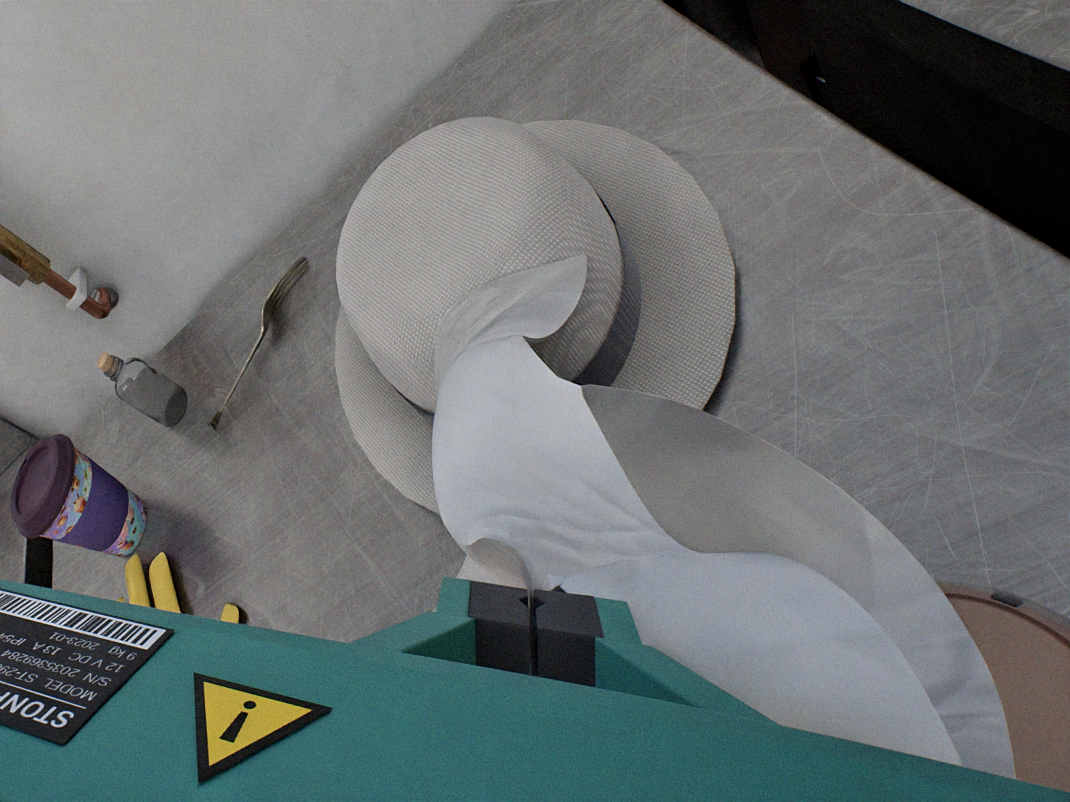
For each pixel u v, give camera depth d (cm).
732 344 39.0
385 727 6.9
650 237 44.4
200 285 84.2
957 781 6.2
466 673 7.8
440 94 65.2
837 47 58.4
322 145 76.1
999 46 37.2
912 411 32.7
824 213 38.7
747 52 71.4
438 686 7.5
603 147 49.5
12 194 72.9
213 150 74.1
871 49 54.6
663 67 49.7
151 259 80.7
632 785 6.1
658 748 6.5
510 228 39.7
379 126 76.0
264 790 6.2
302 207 80.3
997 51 37.5
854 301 36.0
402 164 48.3
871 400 33.9
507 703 7.2
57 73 66.4
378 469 51.1
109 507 64.8
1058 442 29.5
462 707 7.2
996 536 29.5
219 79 69.7
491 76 61.5
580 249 39.3
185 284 83.7
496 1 70.0
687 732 6.7
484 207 41.9
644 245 44.5
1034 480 29.5
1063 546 28.3
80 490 62.5
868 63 56.2
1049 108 37.1
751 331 38.6
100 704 7.4
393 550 48.3
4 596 9.8
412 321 42.0
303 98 72.5
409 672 7.8
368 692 7.5
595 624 10.8
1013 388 31.0
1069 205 48.3
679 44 49.6
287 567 54.0
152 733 6.9
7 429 90.3
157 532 66.6
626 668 9.7
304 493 56.1
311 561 52.7
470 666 8.1
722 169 43.6
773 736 6.7
